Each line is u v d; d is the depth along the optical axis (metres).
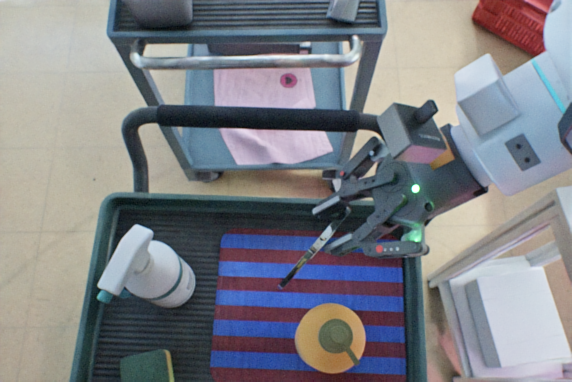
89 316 0.717
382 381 0.709
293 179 1.681
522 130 0.394
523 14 1.715
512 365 1.243
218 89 1.567
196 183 1.677
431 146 0.382
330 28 0.903
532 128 0.390
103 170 1.695
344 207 0.544
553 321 1.278
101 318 0.746
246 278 0.760
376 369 0.715
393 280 0.758
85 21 1.903
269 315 0.741
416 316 0.715
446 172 0.437
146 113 0.685
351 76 1.815
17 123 1.757
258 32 0.875
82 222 1.633
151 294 0.625
